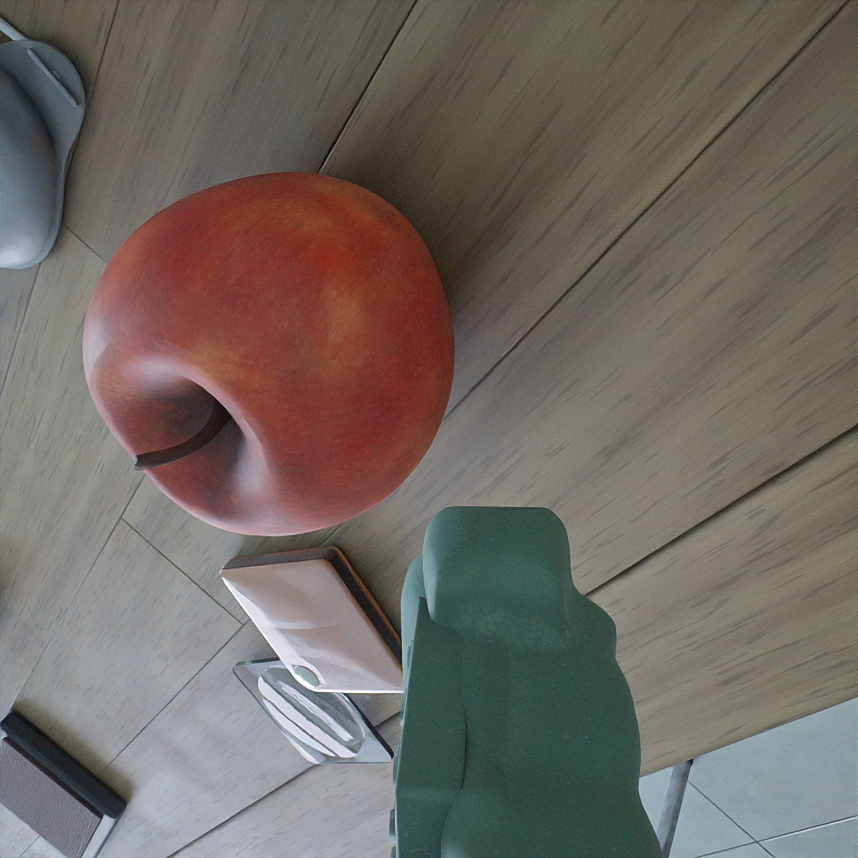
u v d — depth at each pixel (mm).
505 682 100
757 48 163
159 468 209
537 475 243
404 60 196
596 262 201
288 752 399
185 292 182
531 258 208
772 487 212
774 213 177
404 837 88
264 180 197
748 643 241
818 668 234
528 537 110
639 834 84
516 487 249
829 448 200
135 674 428
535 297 213
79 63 239
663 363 207
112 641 420
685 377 206
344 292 183
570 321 212
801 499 209
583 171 191
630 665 267
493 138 196
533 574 107
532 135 192
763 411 202
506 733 95
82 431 335
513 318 219
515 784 90
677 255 191
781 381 196
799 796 1735
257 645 361
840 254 176
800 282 182
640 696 272
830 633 226
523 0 177
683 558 235
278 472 189
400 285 191
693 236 187
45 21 236
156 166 246
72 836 566
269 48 210
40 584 423
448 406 244
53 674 475
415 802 87
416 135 204
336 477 193
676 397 210
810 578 220
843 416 194
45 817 571
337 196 193
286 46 207
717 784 1827
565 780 90
